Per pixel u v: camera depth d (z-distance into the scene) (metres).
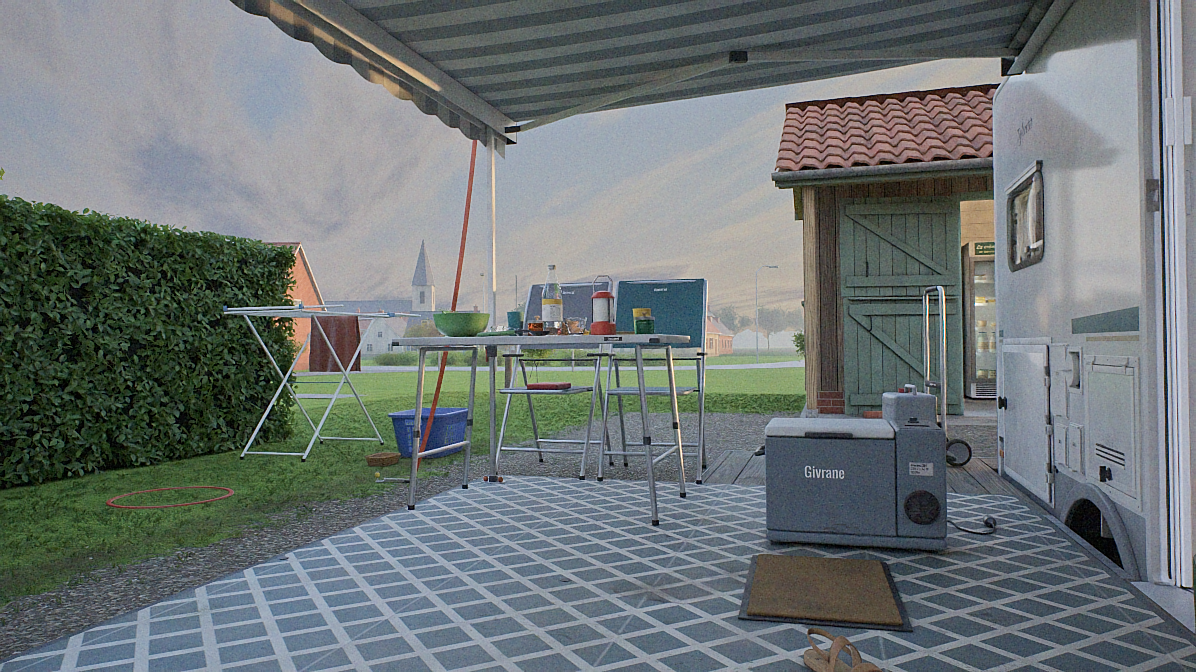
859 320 7.349
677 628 1.895
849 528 2.599
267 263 5.860
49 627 1.955
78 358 4.315
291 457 5.006
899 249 7.413
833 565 2.363
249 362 5.514
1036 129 3.387
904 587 2.196
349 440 5.909
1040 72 3.311
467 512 3.258
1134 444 2.317
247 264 5.629
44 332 4.168
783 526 2.658
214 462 4.817
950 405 7.353
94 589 2.264
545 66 3.411
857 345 7.370
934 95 8.818
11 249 3.939
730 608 2.035
